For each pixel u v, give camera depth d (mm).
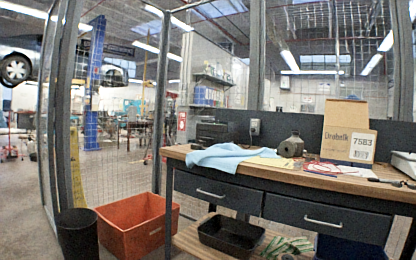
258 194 813
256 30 1398
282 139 1295
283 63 8268
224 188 908
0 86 6567
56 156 1221
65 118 1243
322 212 658
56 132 1201
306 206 695
